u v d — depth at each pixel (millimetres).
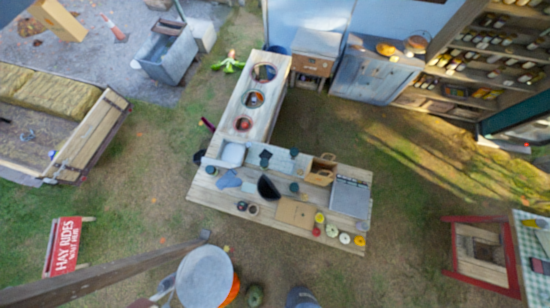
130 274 1053
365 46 2158
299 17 2330
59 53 3372
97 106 1950
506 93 2291
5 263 2125
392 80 2293
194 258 1363
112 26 3233
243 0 3641
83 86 1987
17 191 2429
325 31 2303
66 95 1951
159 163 2525
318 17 2265
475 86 2428
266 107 1975
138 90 3013
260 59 2231
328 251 2086
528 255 1385
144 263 1150
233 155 1736
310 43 2233
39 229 2258
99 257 2125
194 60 3174
